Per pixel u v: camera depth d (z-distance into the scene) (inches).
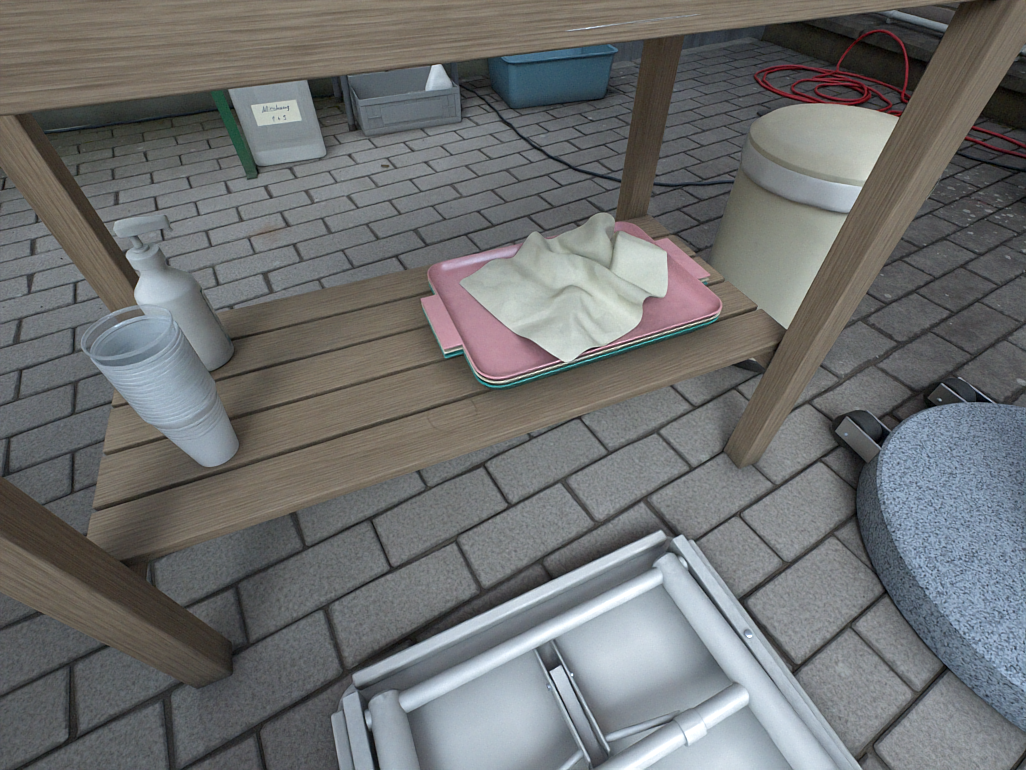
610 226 29.47
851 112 30.53
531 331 25.57
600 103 78.99
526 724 22.28
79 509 30.41
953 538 26.03
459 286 28.94
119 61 8.24
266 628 25.75
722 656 22.29
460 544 28.86
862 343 40.48
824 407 35.86
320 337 27.02
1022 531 26.29
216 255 49.46
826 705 23.38
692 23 11.53
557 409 23.51
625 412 35.58
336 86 77.59
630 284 25.77
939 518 26.81
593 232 29.02
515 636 23.46
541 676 23.58
